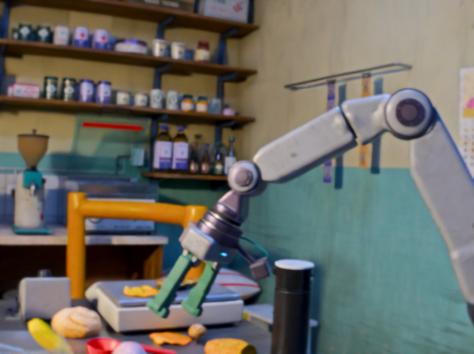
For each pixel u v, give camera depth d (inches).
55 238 93.77
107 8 112.20
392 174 85.38
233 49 134.50
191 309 32.34
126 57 112.53
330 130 28.59
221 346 39.69
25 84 102.97
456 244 26.61
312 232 104.58
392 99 27.24
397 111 27.01
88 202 88.60
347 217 95.23
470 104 71.20
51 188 114.53
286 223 112.99
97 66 118.56
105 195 99.64
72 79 107.10
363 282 90.57
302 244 107.45
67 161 116.42
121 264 122.60
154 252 107.56
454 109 74.07
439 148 26.83
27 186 95.75
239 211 29.76
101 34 109.25
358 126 28.06
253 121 127.15
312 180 105.21
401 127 27.05
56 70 114.23
